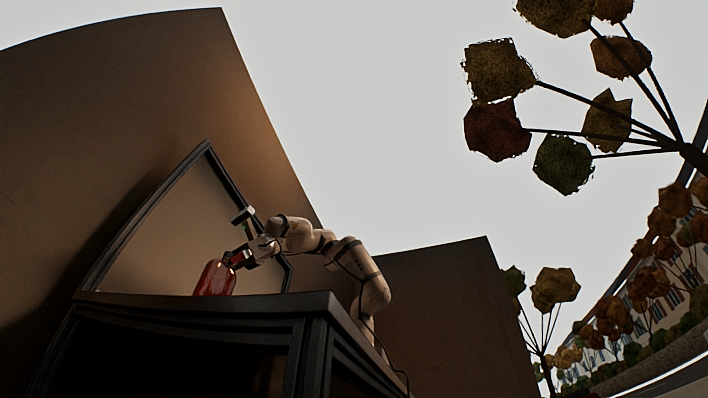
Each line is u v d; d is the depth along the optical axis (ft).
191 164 3.273
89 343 1.571
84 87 1.898
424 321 9.637
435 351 8.565
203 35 4.236
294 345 0.887
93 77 2.009
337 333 1.063
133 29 2.548
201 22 4.151
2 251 0.922
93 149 2.065
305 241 2.763
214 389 2.597
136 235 2.305
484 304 9.447
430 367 8.142
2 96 0.919
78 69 1.781
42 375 0.809
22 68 1.082
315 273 8.070
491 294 9.680
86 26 1.775
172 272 2.726
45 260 1.348
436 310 9.869
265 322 0.993
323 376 0.845
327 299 0.990
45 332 1.148
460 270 11.009
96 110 2.096
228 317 1.045
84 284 1.485
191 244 3.169
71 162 1.770
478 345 8.263
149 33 2.870
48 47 1.335
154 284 2.406
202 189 3.591
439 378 7.741
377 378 1.554
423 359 8.446
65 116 1.679
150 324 1.078
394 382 1.899
